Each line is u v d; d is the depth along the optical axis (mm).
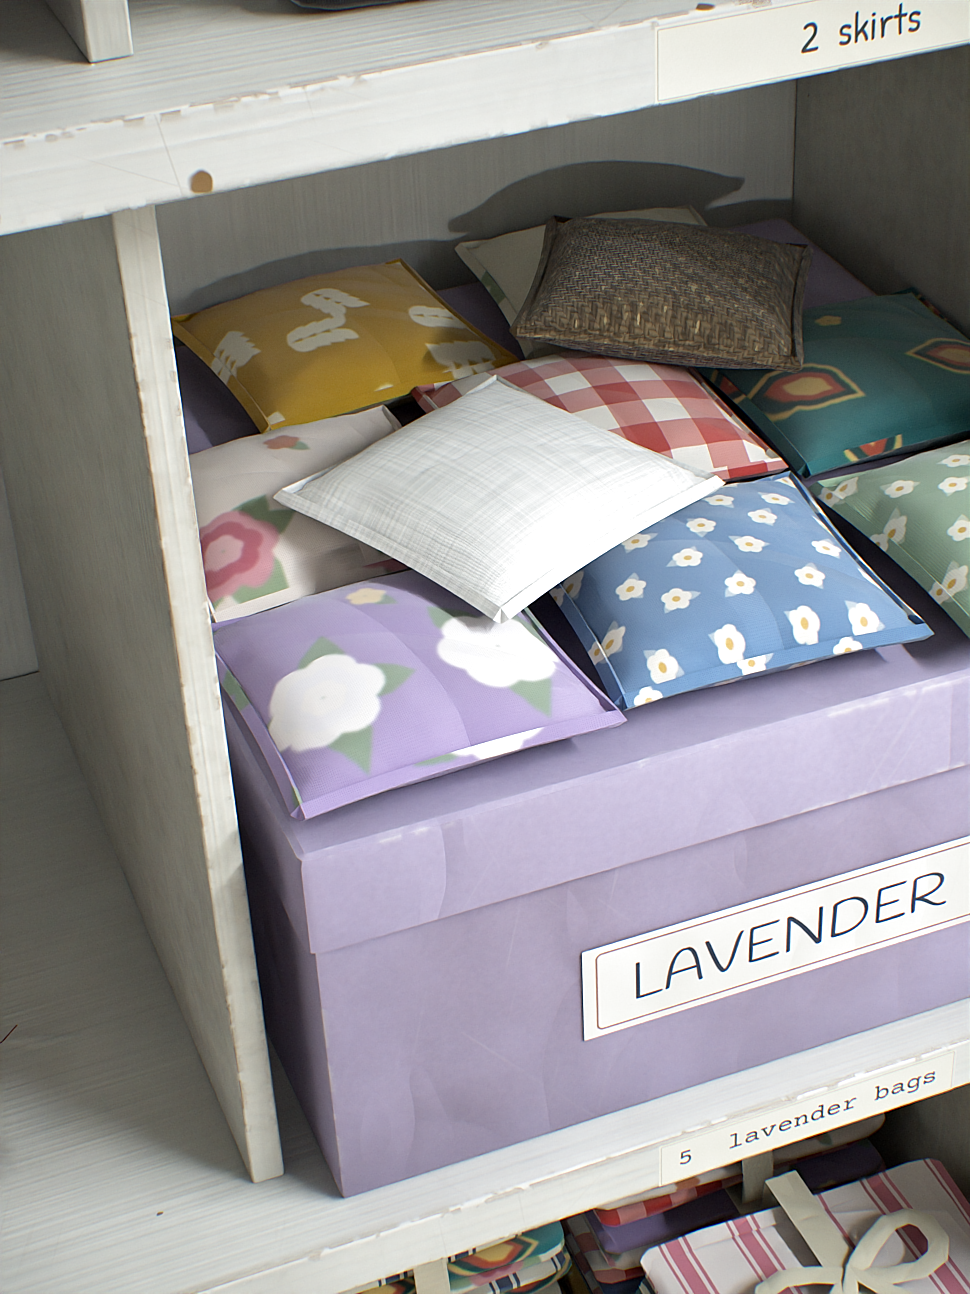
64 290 607
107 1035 745
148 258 524
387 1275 685
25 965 774
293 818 623
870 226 870
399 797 628
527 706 628
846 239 891
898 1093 727
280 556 691
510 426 696
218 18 516
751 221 925
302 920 622
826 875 686
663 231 800
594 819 637
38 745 872
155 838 706
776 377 763
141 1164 700
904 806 683
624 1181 702
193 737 598
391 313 805
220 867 624
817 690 658
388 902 626
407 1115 675
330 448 732
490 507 665
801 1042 721
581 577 678
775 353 755
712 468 733
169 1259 670
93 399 606
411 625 647
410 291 823
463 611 655
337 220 859
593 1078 695
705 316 759
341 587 674
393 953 639
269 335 799
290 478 717
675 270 775
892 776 671
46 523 770
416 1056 663
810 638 654
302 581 690
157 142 477
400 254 875
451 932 643
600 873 652
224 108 478
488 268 855
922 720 664
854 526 727
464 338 800
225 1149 703
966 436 763
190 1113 716
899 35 527
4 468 849
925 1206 959
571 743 644
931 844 696
